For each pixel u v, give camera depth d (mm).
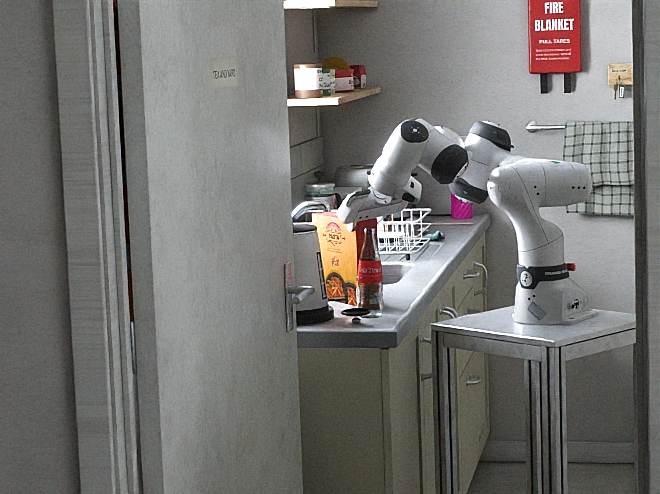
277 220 3542
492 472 5895
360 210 3986
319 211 5233
